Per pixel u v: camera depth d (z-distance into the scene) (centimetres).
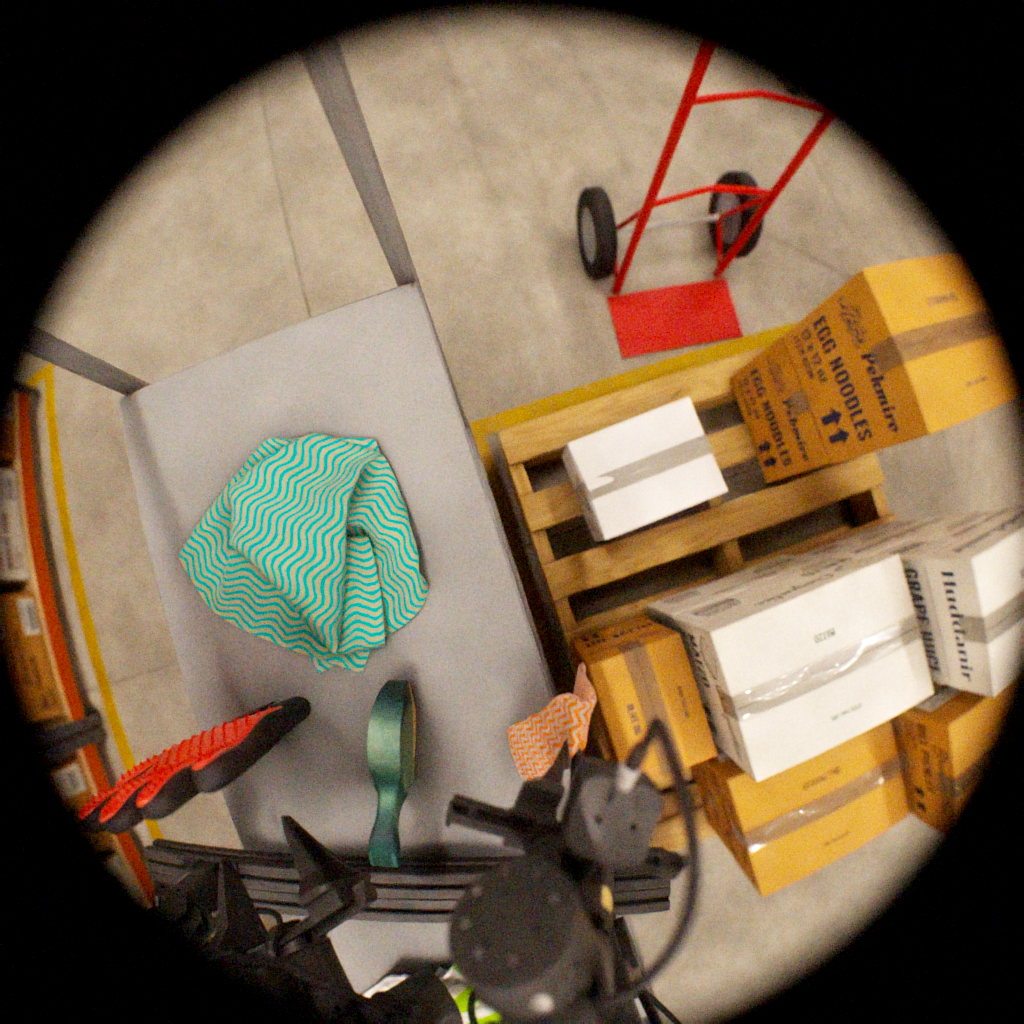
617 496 107.5
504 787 48.2
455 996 43.6
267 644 49.0
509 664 48.9
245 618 49.0
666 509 107.3
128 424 50.3
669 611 102.8
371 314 50.9
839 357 80.5
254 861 45.6
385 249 45.8
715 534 120.2
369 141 33.1
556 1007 16.7
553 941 17.2
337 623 46.6
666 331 137.2
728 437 121.5
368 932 47.3
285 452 46.7
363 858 47.3
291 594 44.8
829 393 86.5
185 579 49.4
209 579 49.2
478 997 18.8
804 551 119.9
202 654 49.0
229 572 47.2
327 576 45.1
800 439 100.7
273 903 44.8
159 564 49.5
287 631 48.9
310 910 29.3
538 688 48.8
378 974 47.0
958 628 70.0
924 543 83.5
